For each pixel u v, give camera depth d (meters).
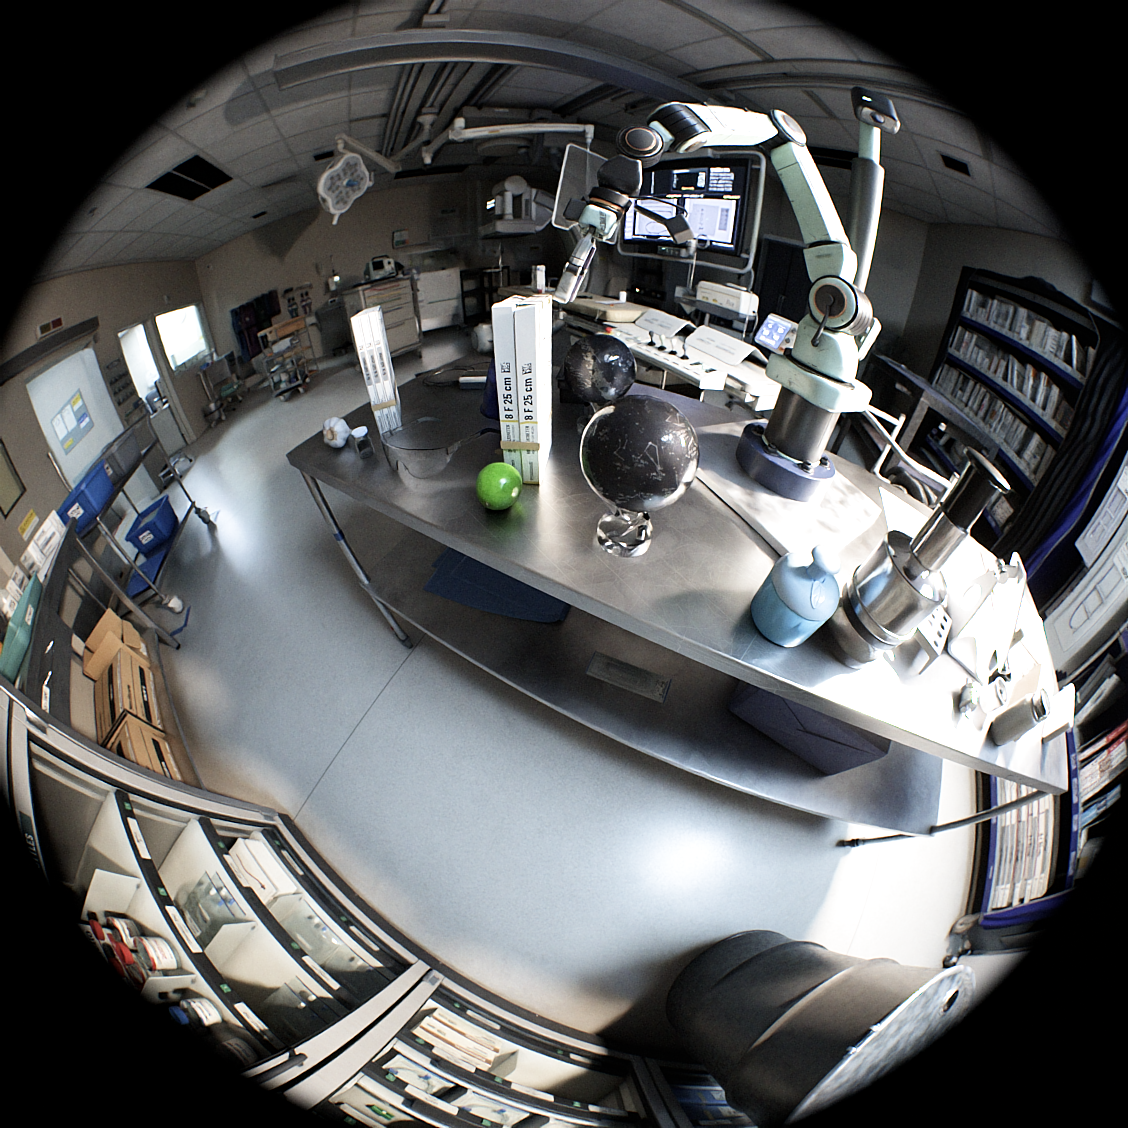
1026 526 0.612
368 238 3.597
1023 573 0.166
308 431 2.493
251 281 2.914
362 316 0.402
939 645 0.250
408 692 1.106
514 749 1.002
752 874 0.689
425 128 1.110
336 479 0.486
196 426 2.894
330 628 1.250
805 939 0.469
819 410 0.363
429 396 0.689
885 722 0.240
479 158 2.486
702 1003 0.307
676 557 0.385
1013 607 0.189
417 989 0.309
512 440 0.417
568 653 0.779
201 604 1.255
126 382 1.241
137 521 1.145
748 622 0.328
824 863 0.655
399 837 0.773
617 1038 0.312
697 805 0.871
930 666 0.272
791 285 2.740
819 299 0.275
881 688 0.265
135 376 2.523
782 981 0.244
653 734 0.655
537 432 0.403
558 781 0.938
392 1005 0.229
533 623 0.829
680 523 0.422
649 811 0.870
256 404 3.375
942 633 0.260
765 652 0.304
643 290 3.990
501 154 1.784
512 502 0.414
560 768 0.966
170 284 1.477
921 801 0.433
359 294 2.596
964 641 0.281
